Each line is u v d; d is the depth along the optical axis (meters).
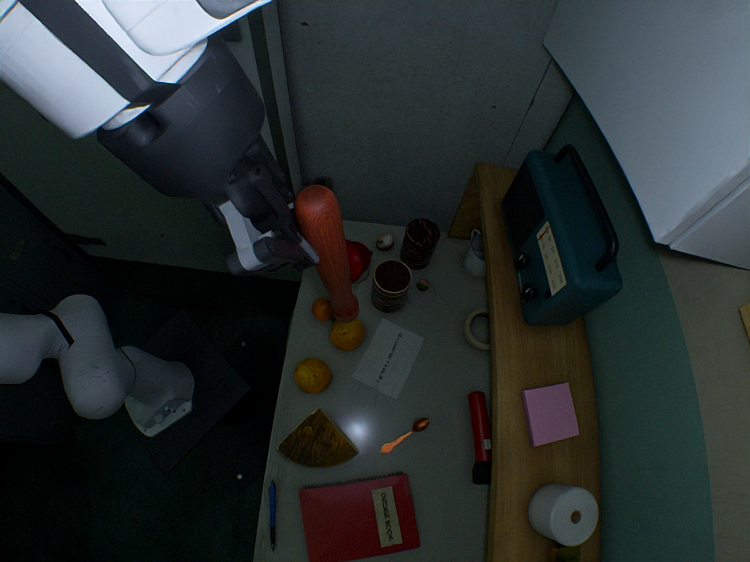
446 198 0.809
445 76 0.513
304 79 0.542
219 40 0.105
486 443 0.538
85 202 0.781
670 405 0.260
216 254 1.012
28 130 0.512
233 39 0.390
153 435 0.669
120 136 0.095
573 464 0.347
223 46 0.107
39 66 0.057
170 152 0.110
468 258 0.741
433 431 0.591
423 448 0.574
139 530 0.962
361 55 0.492
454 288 0.746
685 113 0.146
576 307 0.372
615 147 0.224
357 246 0.684
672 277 0.285
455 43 0.454
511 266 0.488
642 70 0.180
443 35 0.444
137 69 0.072
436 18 0.419
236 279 1.166
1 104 0.432
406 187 0.791
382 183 0.787
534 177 0.414
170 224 0.869
